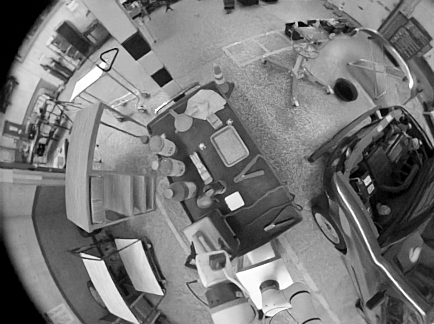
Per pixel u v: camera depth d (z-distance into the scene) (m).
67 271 0.620
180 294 1.408
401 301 0.307
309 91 1.661
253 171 0.716
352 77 1.686
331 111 1.625
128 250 1.271
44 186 0.554
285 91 1.665
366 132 1.037
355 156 0.836
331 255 1.429
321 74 1.691
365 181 0.841
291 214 0.689
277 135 1.606
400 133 0.888
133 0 1.080
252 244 0.677
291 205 0.662
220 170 0.721
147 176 1.531
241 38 1.798
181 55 1.794
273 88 1.673
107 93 1.797
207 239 0.492
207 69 1.735
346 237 0.825
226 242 0.521
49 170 0.740
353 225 0.710
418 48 0.853
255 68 1.715
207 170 0.702
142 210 1.301
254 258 1.231
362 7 1.411
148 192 1.511
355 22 1.910
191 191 0.610
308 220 1.495
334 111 1.625
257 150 0.727
